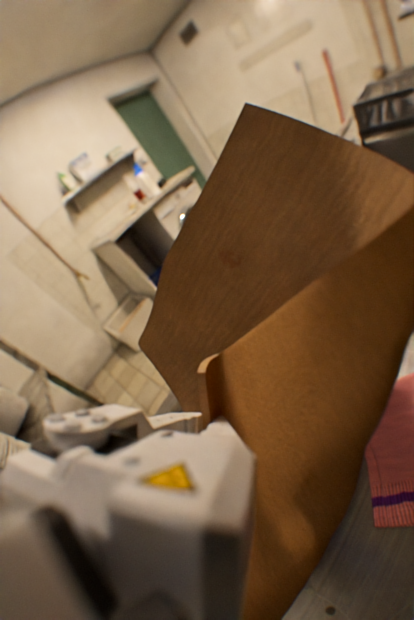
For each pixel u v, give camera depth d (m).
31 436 0.446
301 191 0.098
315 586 0.095
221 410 0.130
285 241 0.111
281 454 0.095
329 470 0.078
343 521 0.116
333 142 0.081
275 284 0.120
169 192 1.916
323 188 0.091
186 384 0.185
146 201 1.750
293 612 0.089
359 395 0.068
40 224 1.660
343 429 0.072
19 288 1.615
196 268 0.147
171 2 1.286
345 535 0.109
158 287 0.174
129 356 2.072
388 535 0.096
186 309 0.166
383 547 0.093
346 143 0.077
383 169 0.066
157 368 0.207
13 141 1.369
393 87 0.465
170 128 2.630
